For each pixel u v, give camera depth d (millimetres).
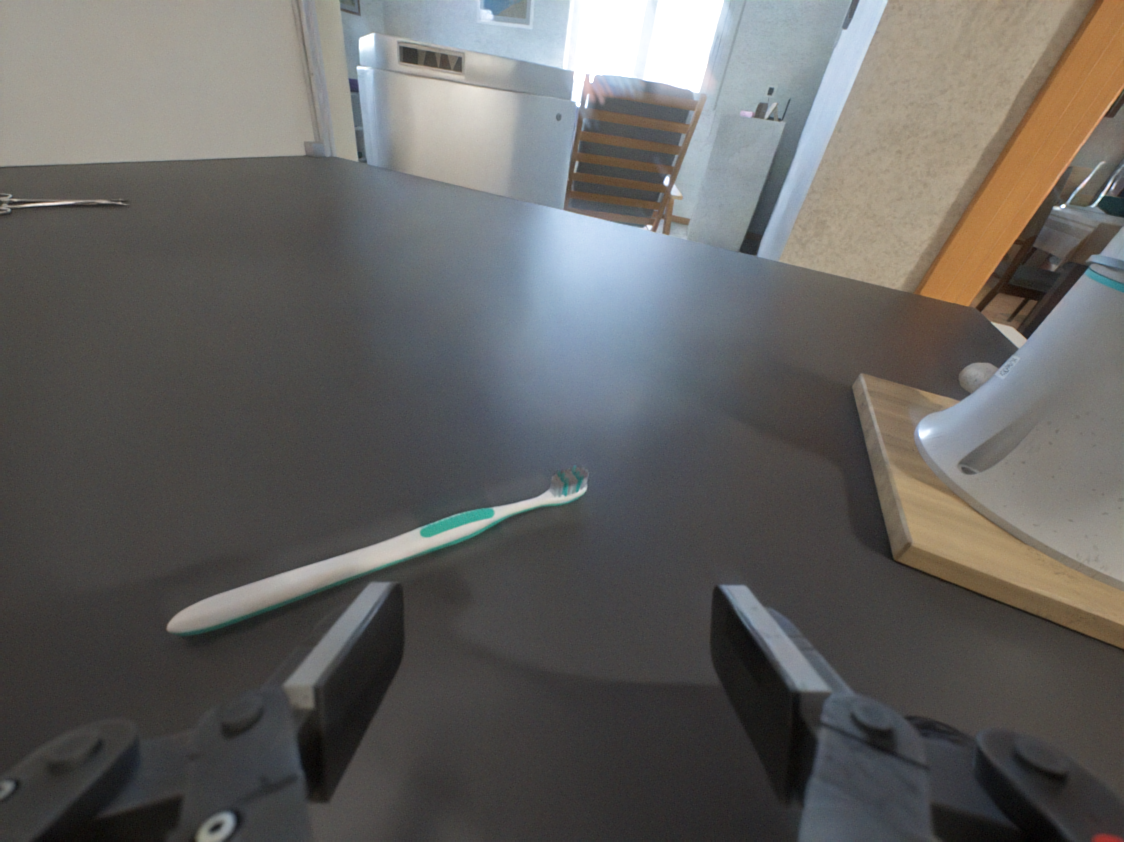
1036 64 653
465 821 128
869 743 61
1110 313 211
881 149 768
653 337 422
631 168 2327
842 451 307
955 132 721
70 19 607
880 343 489
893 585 218
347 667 81
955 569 218
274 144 903
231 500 207
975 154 724
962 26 665
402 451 249
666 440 291
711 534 229
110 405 249
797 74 3614
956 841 58
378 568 185
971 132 714
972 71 682
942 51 685
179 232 484
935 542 223
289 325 349
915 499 249
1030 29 640
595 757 144
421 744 141
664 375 363
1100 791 55
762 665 82
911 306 625
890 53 709
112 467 214
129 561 177
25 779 55
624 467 263
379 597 99
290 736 62
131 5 654
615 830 130
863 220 826
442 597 182
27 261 380
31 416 234
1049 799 54
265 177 748
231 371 290
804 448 304
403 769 136
